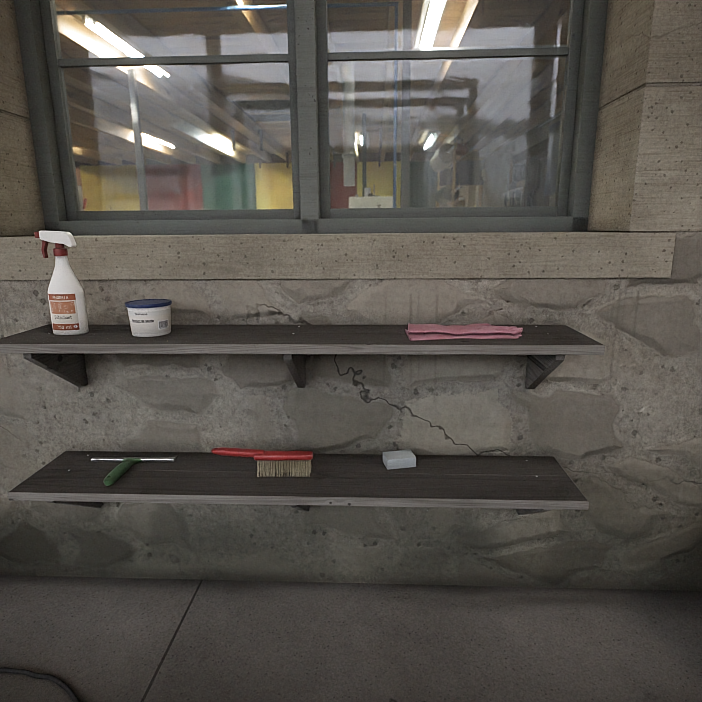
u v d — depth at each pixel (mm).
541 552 1612
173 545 1665
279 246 1431
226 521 1637
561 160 1663
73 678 1320
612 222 1481
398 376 1505
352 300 1461
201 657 1382
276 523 1630
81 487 1376
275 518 1627
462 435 1537
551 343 1219
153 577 1695
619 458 1532
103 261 1462
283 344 1232
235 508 1625
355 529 1623
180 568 1683
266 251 1435
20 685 1301
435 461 1512
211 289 1471
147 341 1276
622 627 1473
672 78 1296
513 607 1554
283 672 1333
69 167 1736
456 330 1314
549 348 1204
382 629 1473
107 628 1485
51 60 1663
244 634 1459
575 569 1621
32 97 1642
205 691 1280
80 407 1571
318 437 1559
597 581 1627
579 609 1544
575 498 1300
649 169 1346
